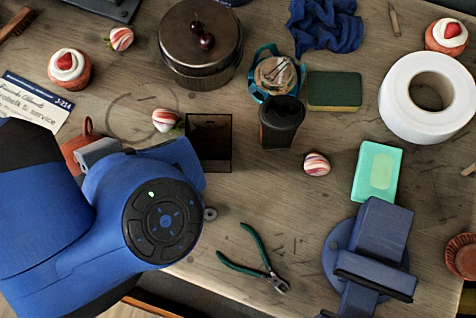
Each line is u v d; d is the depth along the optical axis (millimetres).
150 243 415
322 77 947
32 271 417
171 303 1714
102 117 957
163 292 1725
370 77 983
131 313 885
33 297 422
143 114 959
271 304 852
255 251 879
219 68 901
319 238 886
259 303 853
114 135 945
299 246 882
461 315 1179
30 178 414
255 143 941
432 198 908
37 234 415
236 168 926
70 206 436
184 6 915
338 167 926
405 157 932
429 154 934
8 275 419
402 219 804
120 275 428
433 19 1023
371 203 812
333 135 946
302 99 968
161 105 965
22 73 985
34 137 423
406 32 1013
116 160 526
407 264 857
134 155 536
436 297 856
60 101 964
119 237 410
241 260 875
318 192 912
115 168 482
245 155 934
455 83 920
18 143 411
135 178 428
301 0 967
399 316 846
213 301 1716
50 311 426
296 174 922
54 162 438
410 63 933
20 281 419
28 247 413
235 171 924
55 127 948
